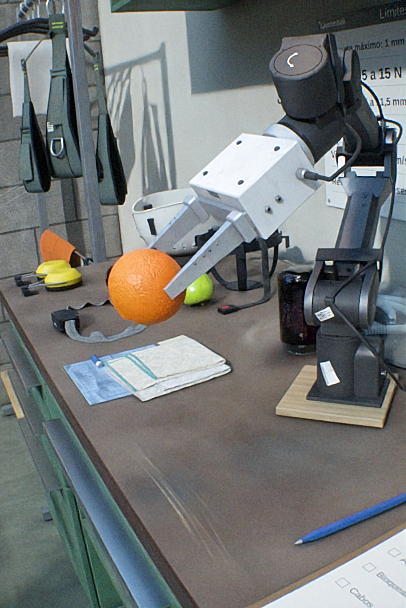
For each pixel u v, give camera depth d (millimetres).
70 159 1854
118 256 2875
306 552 535
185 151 2003
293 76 546
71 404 869
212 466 690
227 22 1574
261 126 1543
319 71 541
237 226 559
